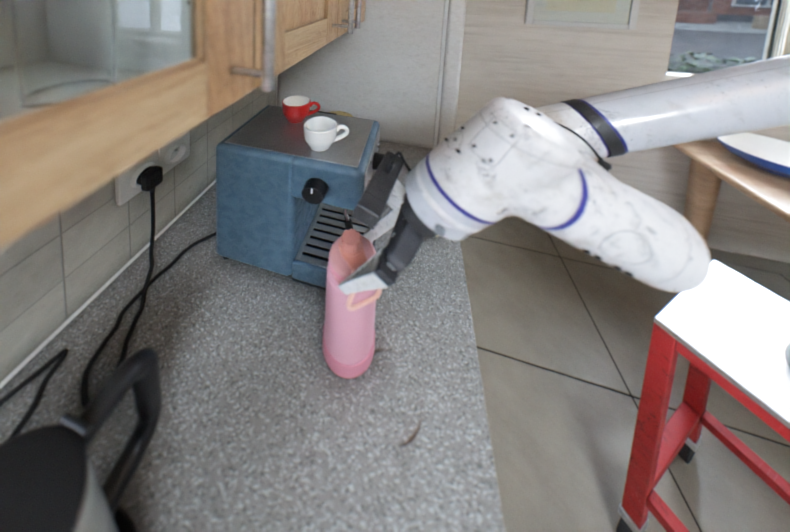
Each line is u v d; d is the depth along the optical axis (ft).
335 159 1.584
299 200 1.686
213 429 1.108
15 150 0.422
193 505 0.947
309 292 1.607
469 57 4.834
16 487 0.668
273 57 0.869
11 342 1.236
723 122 1.205
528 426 2.569
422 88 3.074
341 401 1.191
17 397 1.180
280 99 3.529
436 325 1.466
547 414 2.644
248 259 1.715
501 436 2.508
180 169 2.089
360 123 1.999
